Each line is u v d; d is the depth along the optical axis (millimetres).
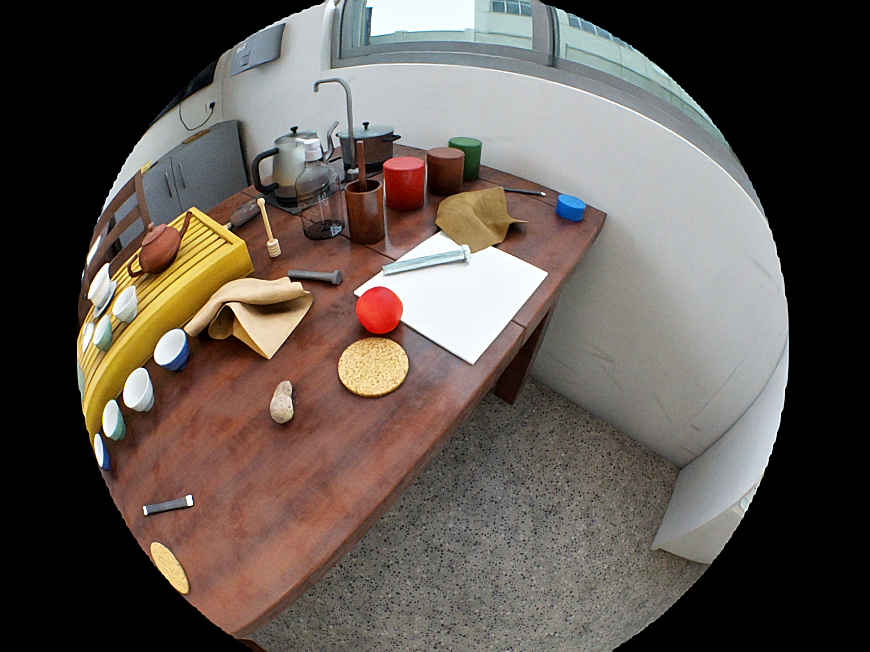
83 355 300
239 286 405
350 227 530
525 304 463
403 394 368
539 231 591
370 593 754
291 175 603
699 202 497
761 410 504
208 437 317
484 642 640
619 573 749
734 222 440
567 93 545
